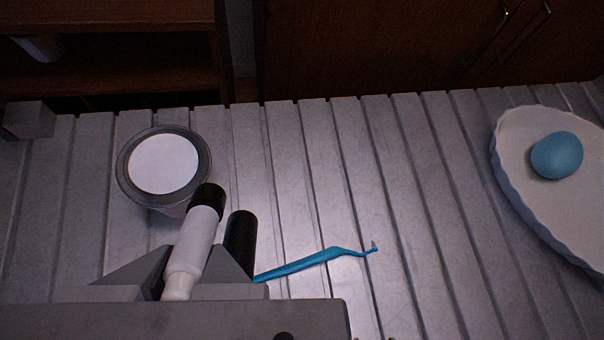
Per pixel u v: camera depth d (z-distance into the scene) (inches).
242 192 17.13
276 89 30.47
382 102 20.47
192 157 13.85
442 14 24.78
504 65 29.45
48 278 14.56
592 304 16.66
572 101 22.19
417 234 17.20
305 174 18.44
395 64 29.32
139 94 39.41
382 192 18.49
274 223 17.12
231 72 45.35
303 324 3.69
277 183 17.54
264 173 17.69
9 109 16.11
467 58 30.09
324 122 19.42
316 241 16.97
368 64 28.83
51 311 3.82
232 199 17.41
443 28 26.10
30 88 28.91
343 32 25.09
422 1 23.43
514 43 28.89
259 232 16.37
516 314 16.06
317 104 19.89
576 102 22.19
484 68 31.82
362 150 18.91
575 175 19.45
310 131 19.07
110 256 15.20
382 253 16.60
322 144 18.80
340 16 23.67
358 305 15.47
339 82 30.59
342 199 17.56
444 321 15.58
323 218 17.02
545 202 18.49
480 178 19.44
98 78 30.06
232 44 49.03
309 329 3.64
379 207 17.59
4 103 16.11
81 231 15.51
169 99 47.90
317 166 18.20
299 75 28.94
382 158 18.84
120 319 3.74
